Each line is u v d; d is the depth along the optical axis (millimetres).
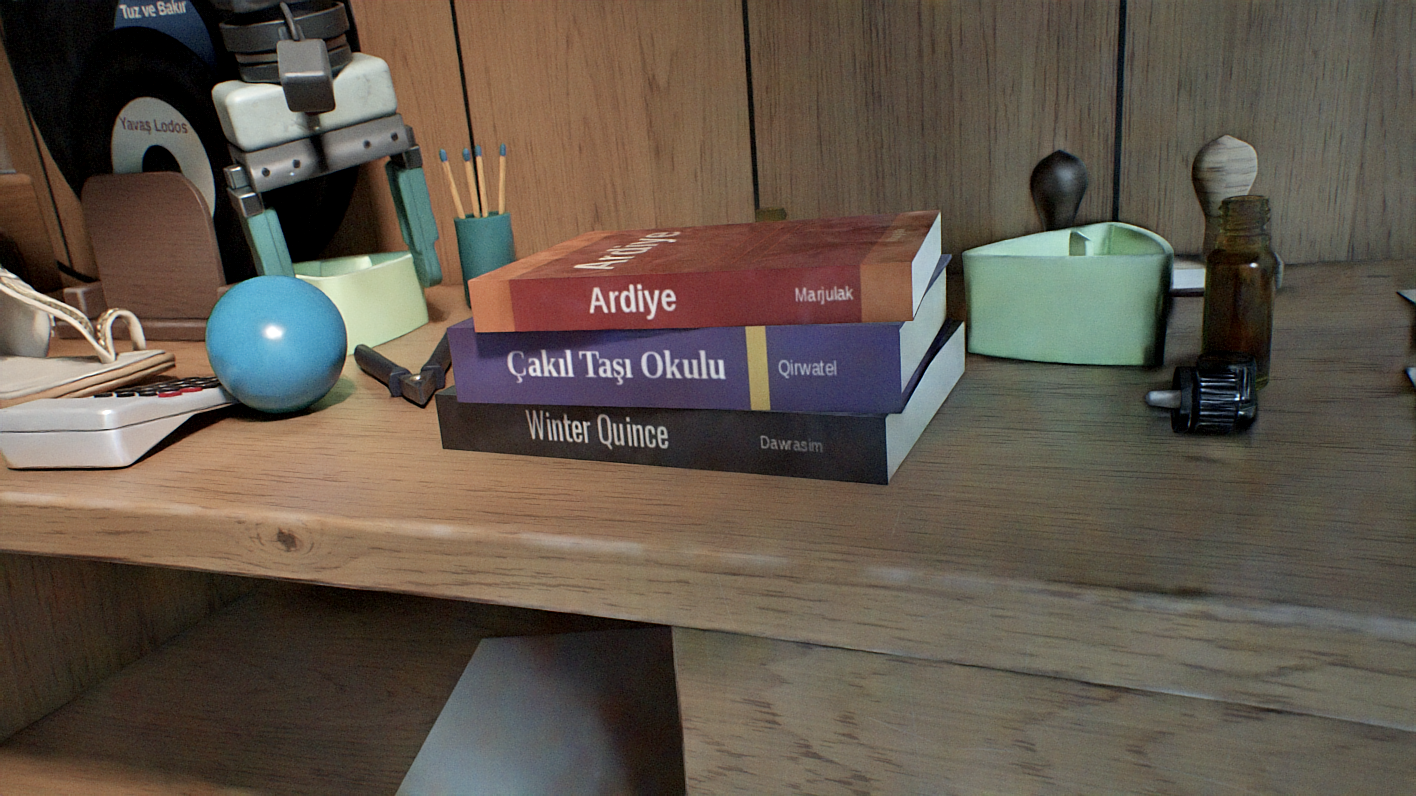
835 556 312
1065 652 286
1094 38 633
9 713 695
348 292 638
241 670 737
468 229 730
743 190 745
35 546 453
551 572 350
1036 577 288
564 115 786
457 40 805
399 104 842
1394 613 257
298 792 597
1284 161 613
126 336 754
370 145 626
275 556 400
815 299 360
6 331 650
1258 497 324
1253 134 615
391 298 672
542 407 420
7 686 692
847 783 339
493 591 362
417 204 662
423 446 456
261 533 400
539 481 399
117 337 758
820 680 333
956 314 589
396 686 693
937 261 442
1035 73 651
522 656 701
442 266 868
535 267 418
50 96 800
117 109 738
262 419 524
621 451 408
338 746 635
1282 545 293
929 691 319
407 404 524
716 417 384
